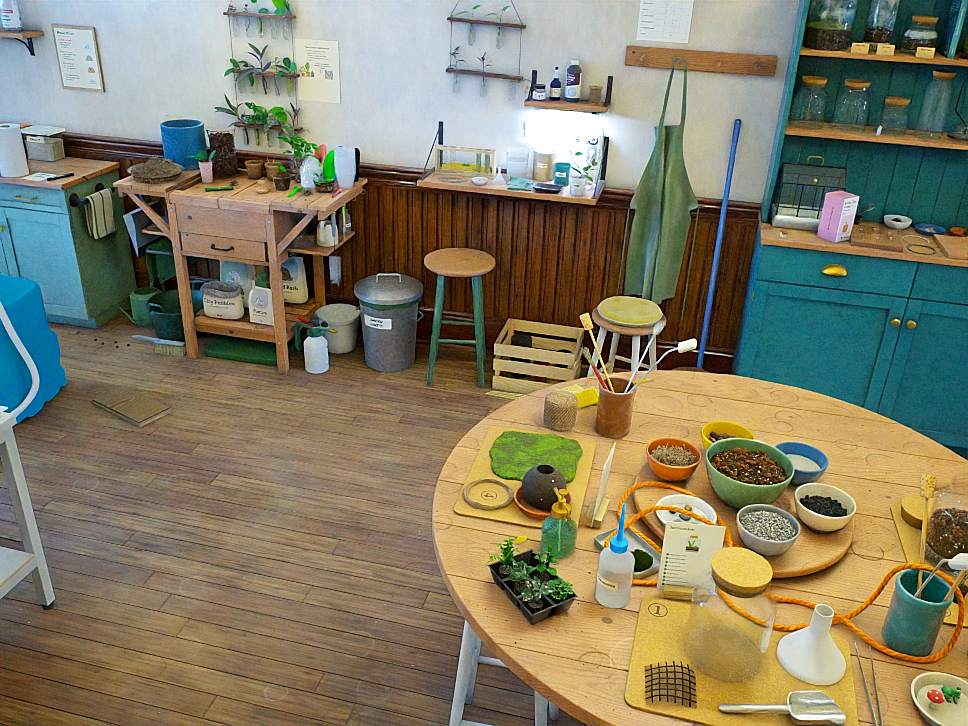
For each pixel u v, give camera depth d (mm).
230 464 3507
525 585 1567
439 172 3967
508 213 4143
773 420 2193
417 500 3337
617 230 4048
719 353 4186
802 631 1455
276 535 3121
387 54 3966
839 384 3685
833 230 3450
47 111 4535
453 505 1828
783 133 3436
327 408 3929
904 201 3651
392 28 3909
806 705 1367
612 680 1422
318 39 4014
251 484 3391
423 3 3828
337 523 3195
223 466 3492
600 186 3874
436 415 3909
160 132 4426
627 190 3954
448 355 4445
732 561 1401
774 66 3578
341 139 4202
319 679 2543
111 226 4421
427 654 2645
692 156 3832
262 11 4003
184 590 2853
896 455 2067
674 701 1368
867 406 3689
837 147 3623
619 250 4087
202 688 2499
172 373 4169
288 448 3626
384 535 3143
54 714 2399
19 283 3653
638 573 1629
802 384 3726
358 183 4112
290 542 3089
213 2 4060
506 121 3966
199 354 4356
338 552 3050
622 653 1476
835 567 1695
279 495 3334
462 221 4218
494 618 1539
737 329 4115
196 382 4099
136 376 4129
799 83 3552
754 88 3648
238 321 4247
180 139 4125
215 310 4234
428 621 2768
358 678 2552
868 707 1392
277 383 4119
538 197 3756
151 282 4673
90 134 4530
